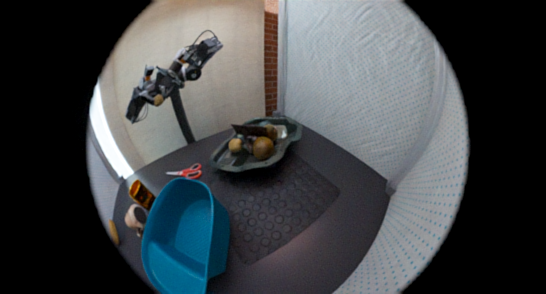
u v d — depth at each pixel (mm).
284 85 606
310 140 502
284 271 126
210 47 314
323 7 174
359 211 223
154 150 603
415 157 158
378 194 252
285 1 238
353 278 69
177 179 180
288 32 394
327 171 354
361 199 253
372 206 224
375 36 131
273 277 113
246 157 391
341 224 205
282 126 507
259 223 218
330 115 457
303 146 465
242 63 769
